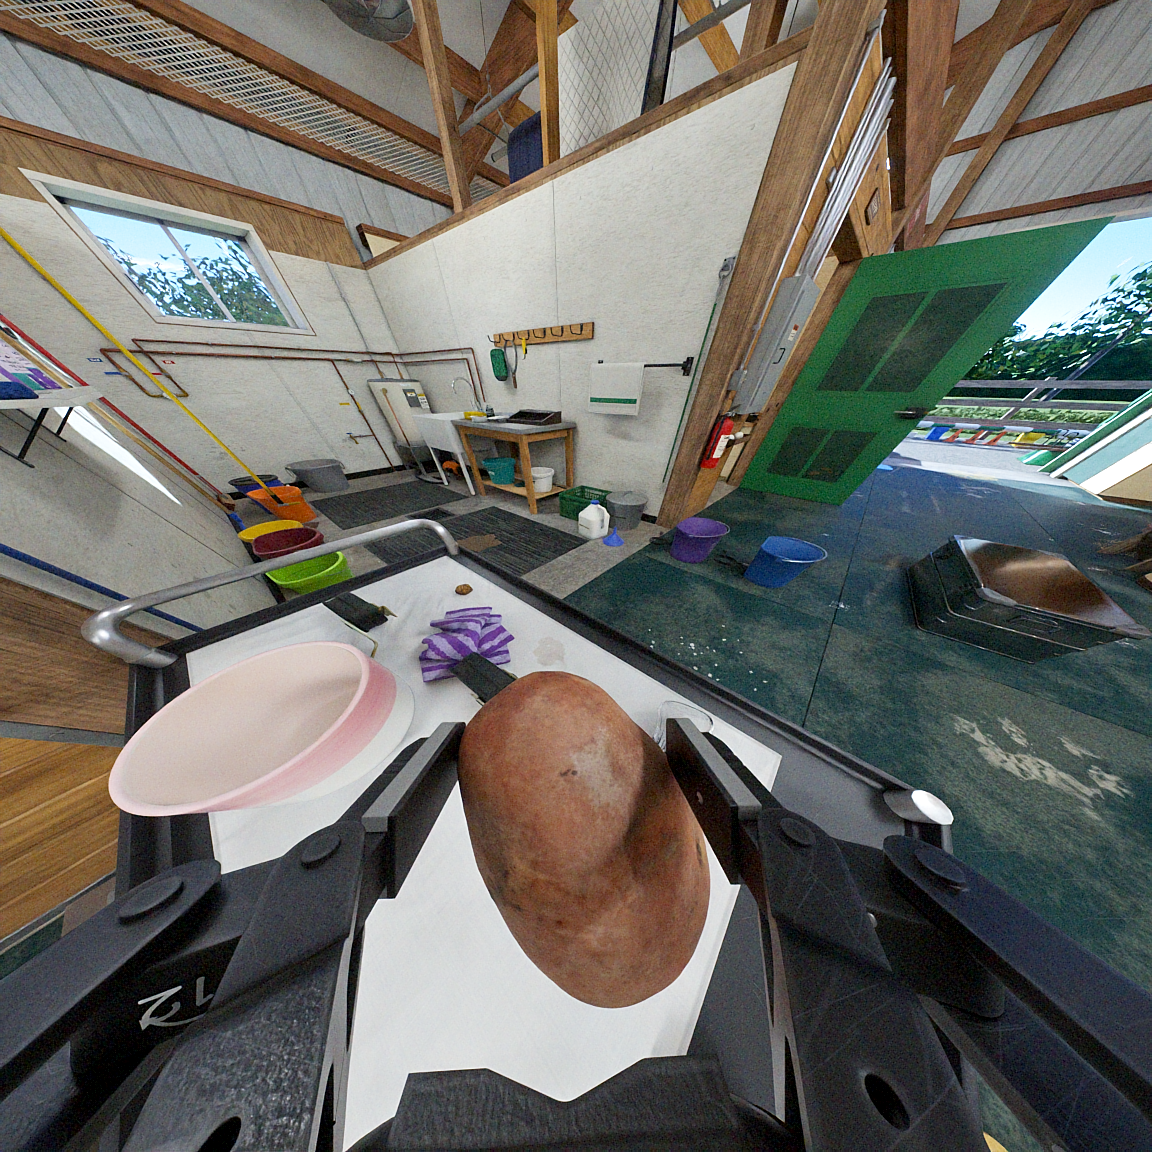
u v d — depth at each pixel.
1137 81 2.282
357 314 2.642
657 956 0.061
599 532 2.097
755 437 2.810
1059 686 1.116
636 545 2.053
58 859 0.569
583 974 0.059
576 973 0.059
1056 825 0.764
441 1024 0.155
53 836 0.540
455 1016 0.157
